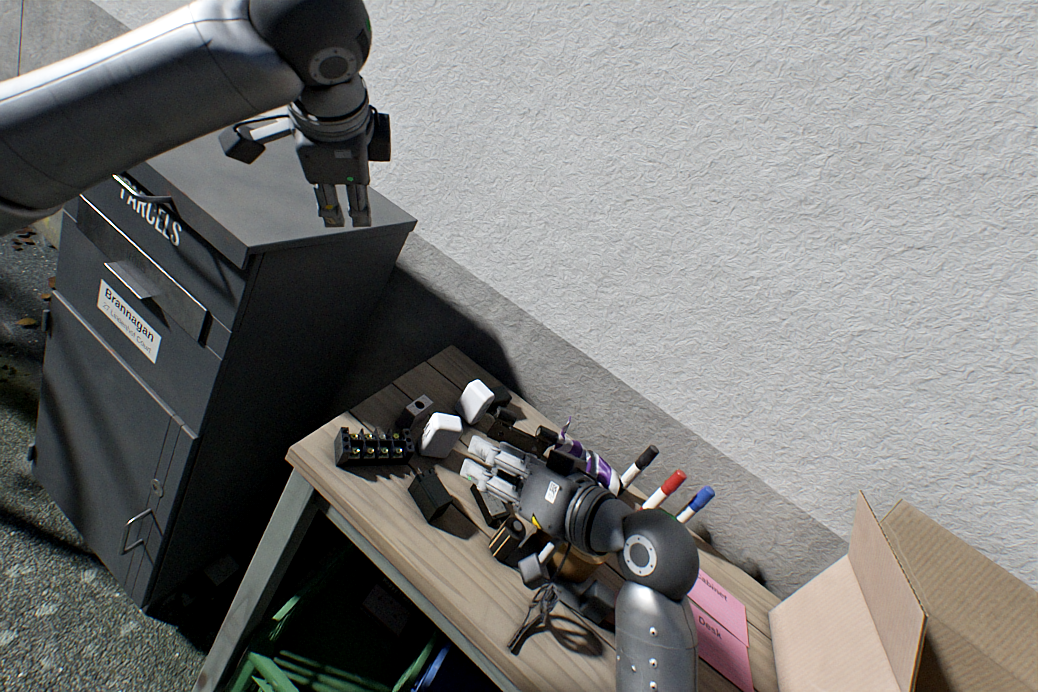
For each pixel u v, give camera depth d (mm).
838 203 675
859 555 628
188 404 700
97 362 786
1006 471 651
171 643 934
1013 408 635
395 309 1061
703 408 811
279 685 738
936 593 638
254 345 686
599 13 763
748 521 815
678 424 835
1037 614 603
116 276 682
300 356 822
